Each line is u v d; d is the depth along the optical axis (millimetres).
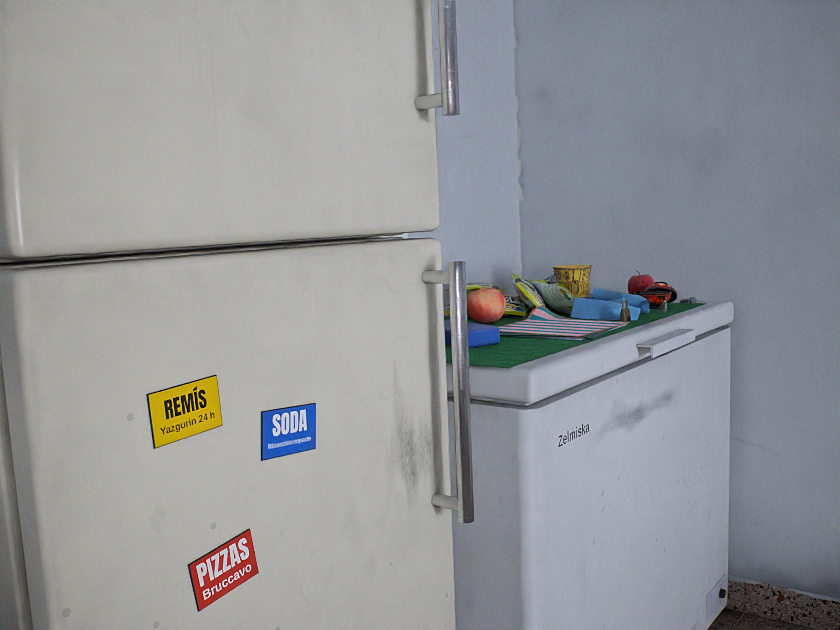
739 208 2088
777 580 2136
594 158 2319
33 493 668
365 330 973
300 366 891
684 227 2183
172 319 758
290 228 871
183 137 759
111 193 703
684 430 1830
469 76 2258
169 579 765
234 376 819
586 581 1461
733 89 2060
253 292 834
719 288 2145
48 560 673
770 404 2097
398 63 1002
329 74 908
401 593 1047
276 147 851
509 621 1354
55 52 657
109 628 716
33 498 669
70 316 678
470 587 1397
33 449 662
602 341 1520
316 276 905
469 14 2247
